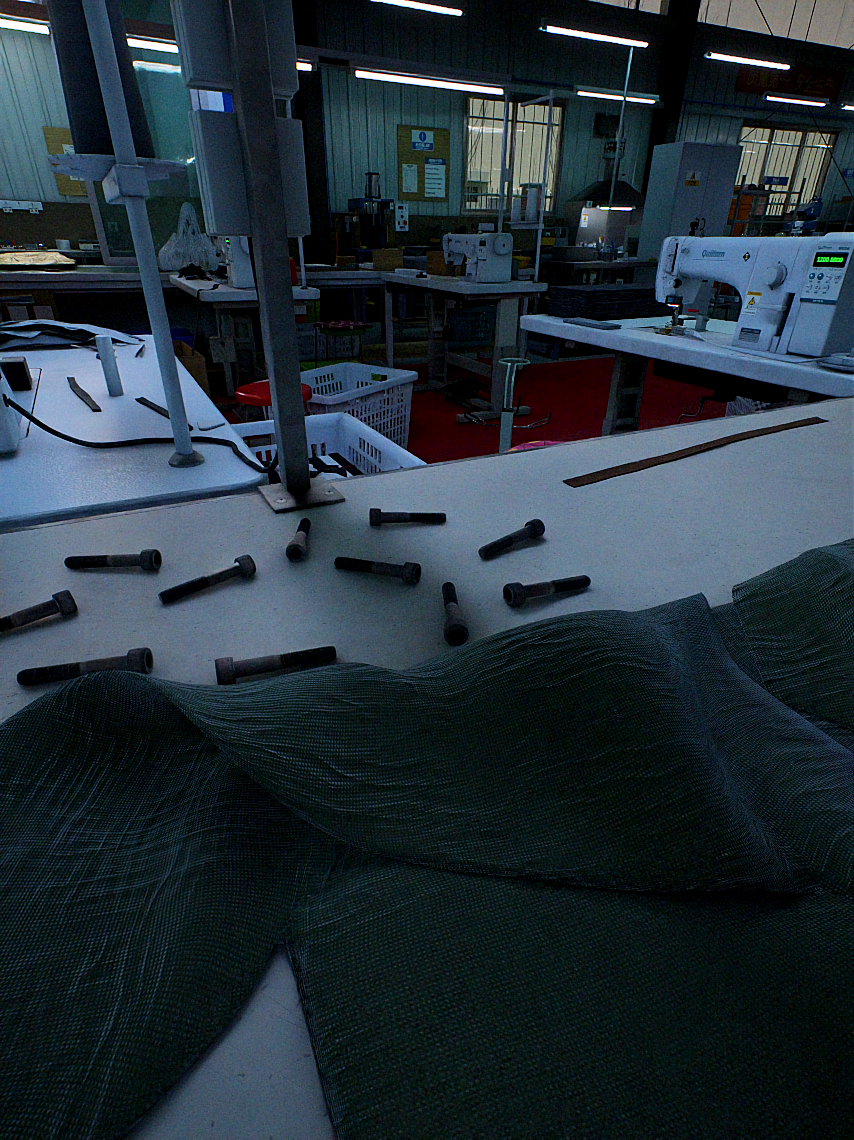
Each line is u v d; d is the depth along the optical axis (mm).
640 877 234
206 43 459
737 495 628
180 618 418
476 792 267
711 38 8941
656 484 654
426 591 453
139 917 229
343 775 266
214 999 208
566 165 8747
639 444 779
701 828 239
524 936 219
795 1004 197
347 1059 192
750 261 1487
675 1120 177
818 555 364
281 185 496
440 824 256
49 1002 207
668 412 3973
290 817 270
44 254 3737
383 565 464
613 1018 198
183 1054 195
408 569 453
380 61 4121
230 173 499
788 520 574
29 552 500
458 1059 190
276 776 251
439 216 8100
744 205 9378
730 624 377
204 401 990
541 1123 176
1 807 270
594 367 5309
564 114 8417
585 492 632
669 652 311
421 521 555
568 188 8907
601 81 8471
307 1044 201
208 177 494
